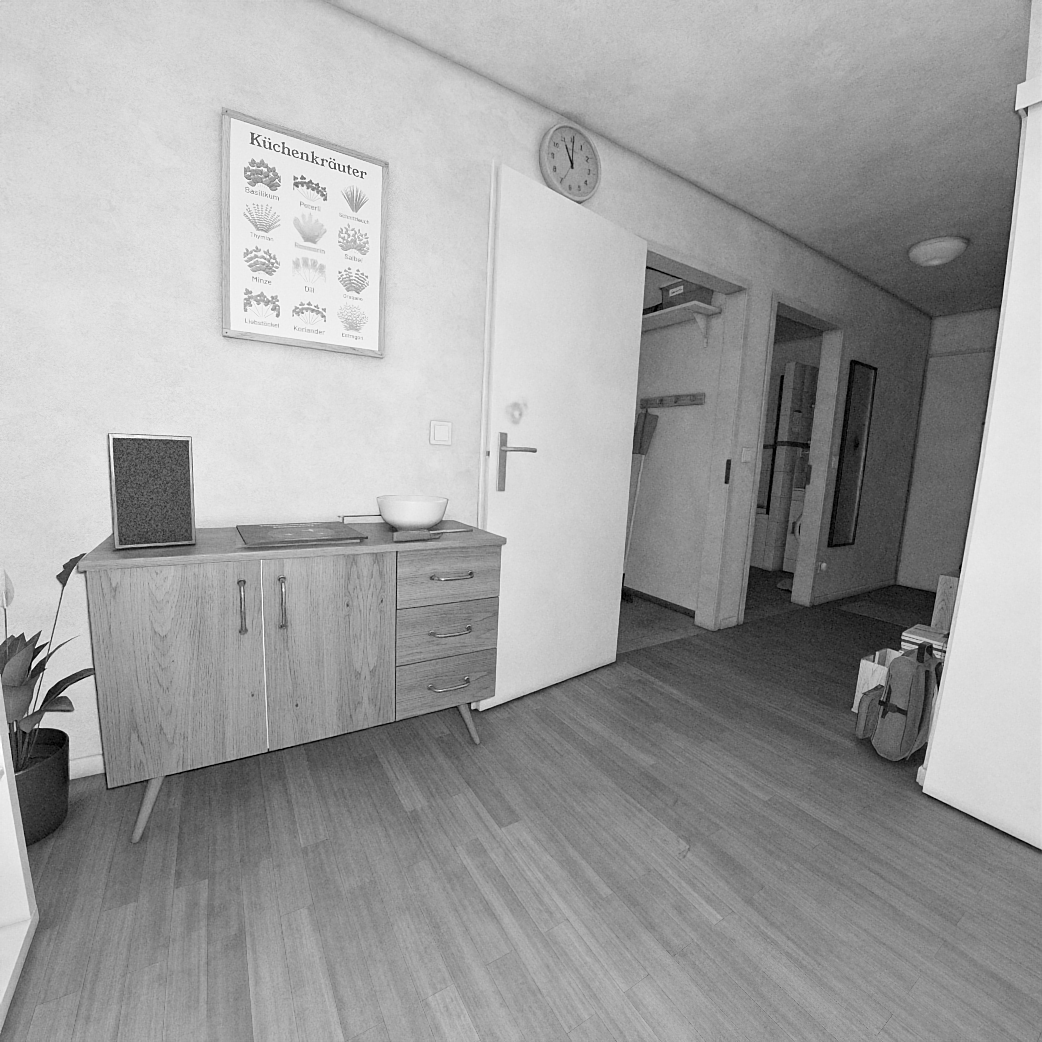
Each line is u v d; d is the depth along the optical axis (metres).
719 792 1.493
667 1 1.397
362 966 0.923
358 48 1.514
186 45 1.285
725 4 1.391
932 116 1.771
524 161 1.881
